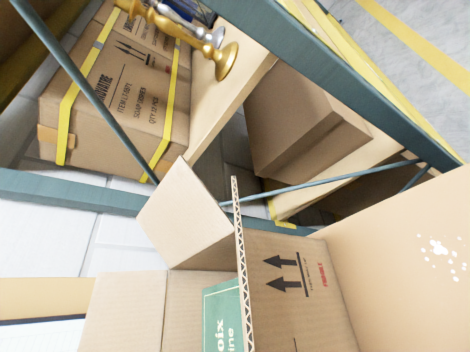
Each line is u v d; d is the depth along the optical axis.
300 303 0.263
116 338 0.351
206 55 0.431
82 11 0.978
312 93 0.587
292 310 0.252
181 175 0.297
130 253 0.568
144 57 0.612
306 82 0.619
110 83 0.489
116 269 0.532
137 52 0.606
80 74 0.296
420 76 1.142
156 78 0.592
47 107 0.401
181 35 0.404
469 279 0.221
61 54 0.271
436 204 0.255
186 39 0.411
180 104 0.590
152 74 0.591
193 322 0.402
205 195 0.283
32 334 0.366
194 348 0.383
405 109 0.577
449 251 0.237
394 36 1.317
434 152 0.489
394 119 0.392
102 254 0.533
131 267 0.552
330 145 0.627
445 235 0.243
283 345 0.224
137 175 0.592
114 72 0.517
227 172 0.942
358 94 0.339
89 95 0.315
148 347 0.354
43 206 0.518
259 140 0.739
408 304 0.253
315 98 0.573
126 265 0.549
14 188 0.450
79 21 0.932
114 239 0.564
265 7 0.235
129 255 0.564
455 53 1.048
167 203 0.343
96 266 0.514
